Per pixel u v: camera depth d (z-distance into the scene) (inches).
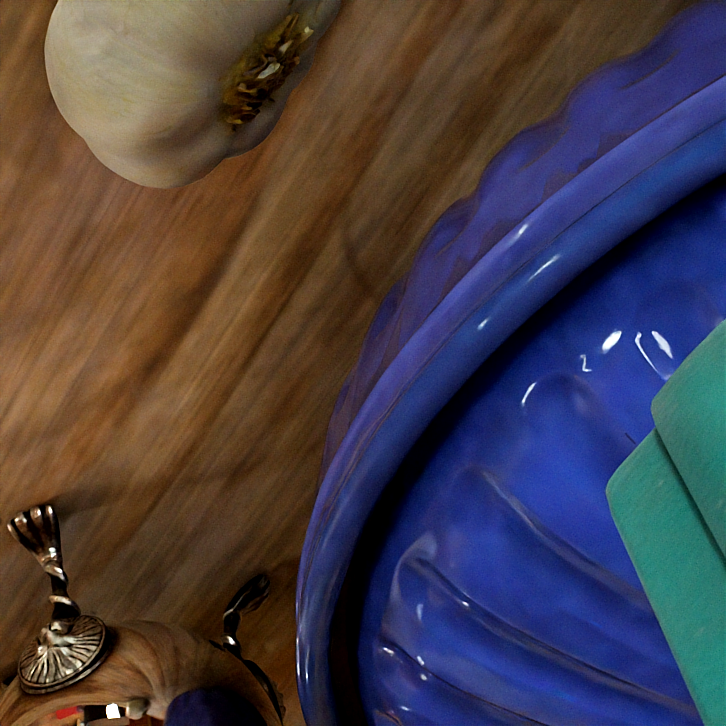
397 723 12.02
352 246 12.79
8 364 12.93
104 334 12.91
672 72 9.75
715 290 9.28
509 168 10.45
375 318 11.44
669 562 2.12
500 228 10.04
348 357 13.68
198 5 9.19
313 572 11.04
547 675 10.72
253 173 12.07
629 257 9.56
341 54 11.47
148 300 12.75
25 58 10.96
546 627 10.39
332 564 10.91
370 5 11.23
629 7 11.69
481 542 10.32
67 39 9.49
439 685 11.26
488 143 12.33
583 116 10.10
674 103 9.49
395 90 11.79
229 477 14.46
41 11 10.73
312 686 11.91
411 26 11.42
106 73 9.40
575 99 10.37
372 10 11.26
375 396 10.53
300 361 13.59
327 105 11.76
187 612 15.76
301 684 11.94
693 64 9.67
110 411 13.55
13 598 15.05
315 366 13.68
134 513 14.54
